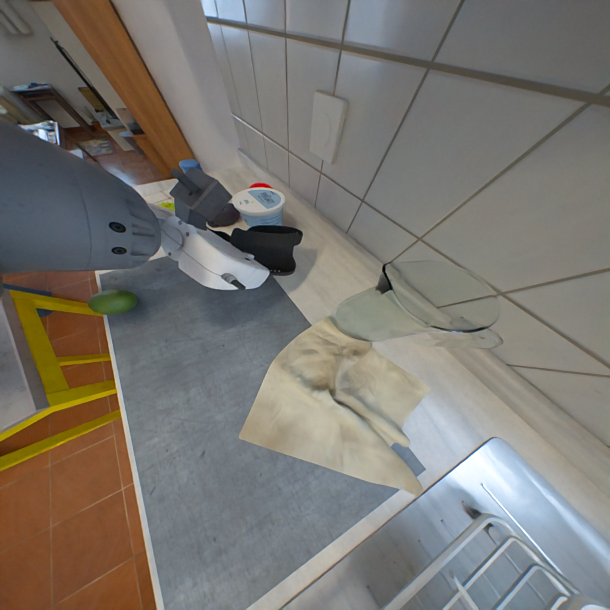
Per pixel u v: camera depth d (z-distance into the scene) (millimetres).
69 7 791
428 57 144
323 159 294
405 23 143
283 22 224
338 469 223
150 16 557
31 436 883
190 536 194
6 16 1835
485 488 217
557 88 109
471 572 186
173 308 333
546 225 144
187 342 301
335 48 194
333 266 396
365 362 291
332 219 385
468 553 192
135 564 693
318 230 430
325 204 374
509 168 143
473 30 121
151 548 191
